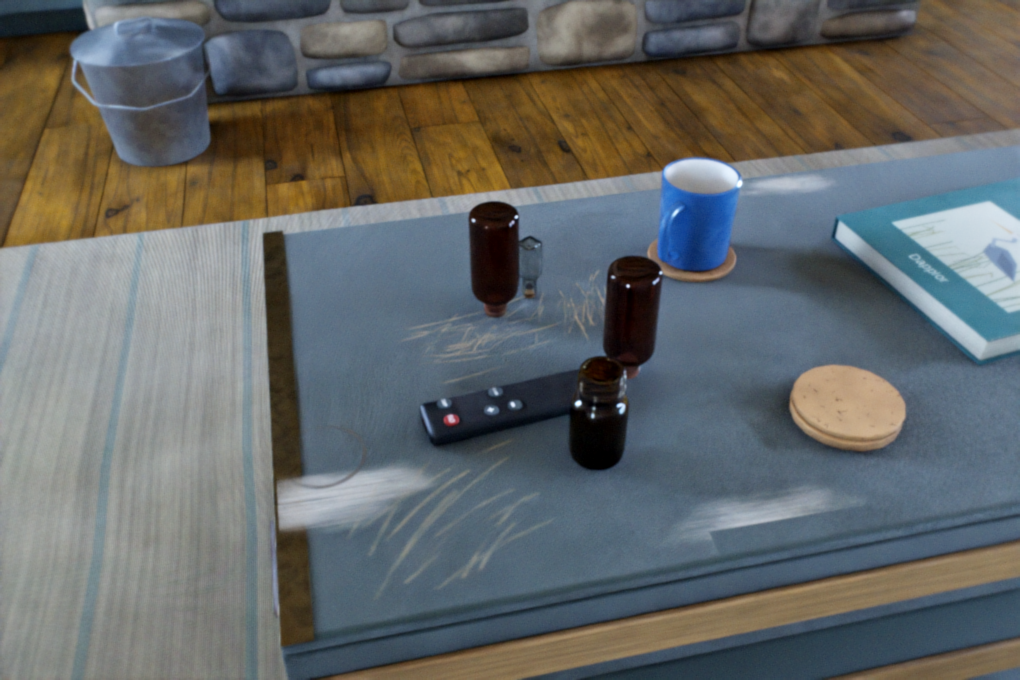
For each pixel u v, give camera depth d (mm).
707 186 1038
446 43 2533
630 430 841
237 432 1517
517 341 942
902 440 828
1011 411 856
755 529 751
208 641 1215
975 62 2681
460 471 804
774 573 753
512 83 2596
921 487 785
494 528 755
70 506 1397
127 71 2067
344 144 2319
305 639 675
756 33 2712
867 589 781
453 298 1000
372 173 2202
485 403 845
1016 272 975
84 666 1188
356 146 2310
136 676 1177
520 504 774
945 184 1180
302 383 895
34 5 2807
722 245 1011
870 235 1033
